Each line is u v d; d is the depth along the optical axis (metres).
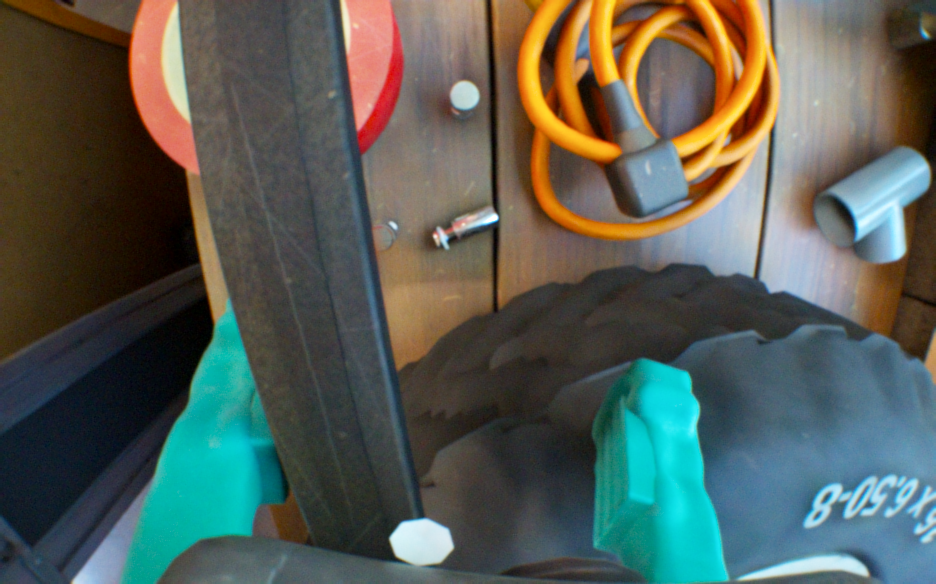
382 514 0.061
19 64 0.373
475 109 0.199
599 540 0.070
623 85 0.161
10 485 0.271
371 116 0.159
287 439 0.056
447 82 0.194
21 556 0.263
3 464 0.271
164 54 0.138
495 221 0.207
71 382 0.377
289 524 0.281
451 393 0.151
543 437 0.115
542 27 0.161
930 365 0.214
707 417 0.108
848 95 0.201
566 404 0.118
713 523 0.062
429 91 0.195
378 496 0.060
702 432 0.106
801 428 0.103
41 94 0.412
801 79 0.198
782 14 0.185
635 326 0.134
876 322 0.258
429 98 0.196
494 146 0.212
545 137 0.192
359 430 0.056
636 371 0.091
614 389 0.093
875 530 0.120
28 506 0.281
